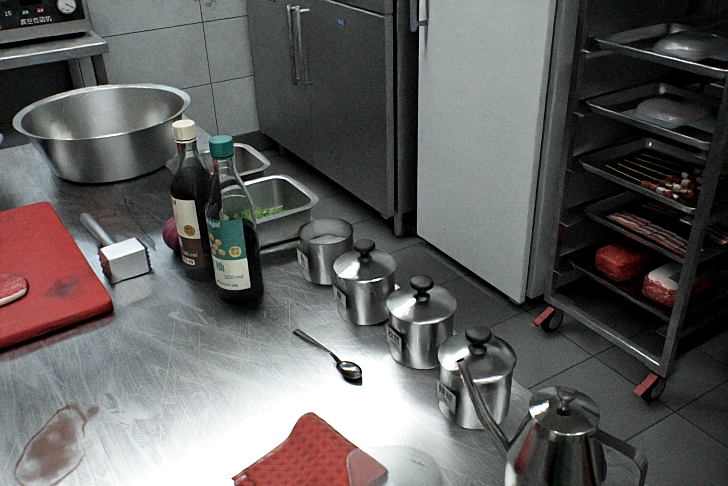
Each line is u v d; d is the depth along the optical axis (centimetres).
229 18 341.5
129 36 320.2
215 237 97.4
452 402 78.4
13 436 81.1
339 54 274.9
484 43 215.9
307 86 307.2
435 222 268.5
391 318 88.3
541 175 219.3
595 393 206.7
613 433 192.7
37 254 114.5
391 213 279.7
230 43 346.8
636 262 212.4
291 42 296.3
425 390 85.6
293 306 102.2
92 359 93.0
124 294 106.5
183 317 100.7
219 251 98.3
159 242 120.4
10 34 244.6
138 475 75.4
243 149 140.4
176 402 85.2
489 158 229.7
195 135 99.7
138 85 162.3
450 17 226.3
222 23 340.5
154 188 139.8
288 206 127.2
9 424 82.9
